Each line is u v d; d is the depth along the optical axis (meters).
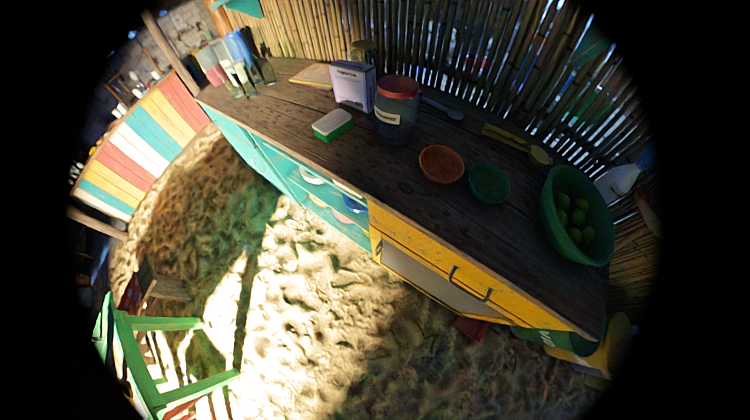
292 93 0.565
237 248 1.288
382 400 0.815
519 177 0.363
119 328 0.364
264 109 0.539
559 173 0.303
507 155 0.392
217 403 0.760
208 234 1.360
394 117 0.337
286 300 1.114
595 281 0.237
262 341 0.995
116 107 1.964
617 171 0.227
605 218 0.238
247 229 1.350
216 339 0.984
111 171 1.104
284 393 0.843
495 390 0.753
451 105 0.480
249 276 1.191
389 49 0.510
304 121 0.482
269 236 1.314
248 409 0.770
